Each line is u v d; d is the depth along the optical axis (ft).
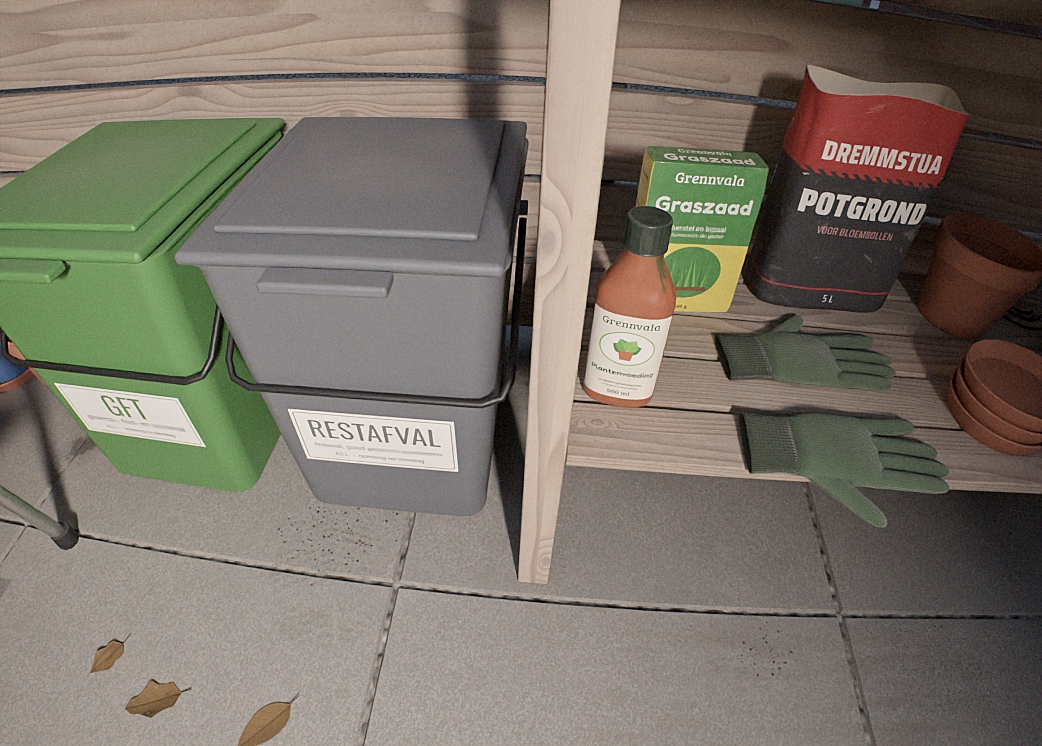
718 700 2.153
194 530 2.651
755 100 7.521
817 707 2.115
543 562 2.385
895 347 2.389
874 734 2.026
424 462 2.436
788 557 2.615
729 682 2.203
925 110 1.897
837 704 2.119
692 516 2.783
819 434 1.926
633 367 1.958
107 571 2.463
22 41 2.548
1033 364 2.054
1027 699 2.083
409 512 2.785
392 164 2.079
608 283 1.808
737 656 2.277
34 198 1.950
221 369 2.353
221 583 2.464
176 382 2.146
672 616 2.415
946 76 2.317
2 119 2.848
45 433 3.039
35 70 2.651
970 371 1.974
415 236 1.742
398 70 2.597
